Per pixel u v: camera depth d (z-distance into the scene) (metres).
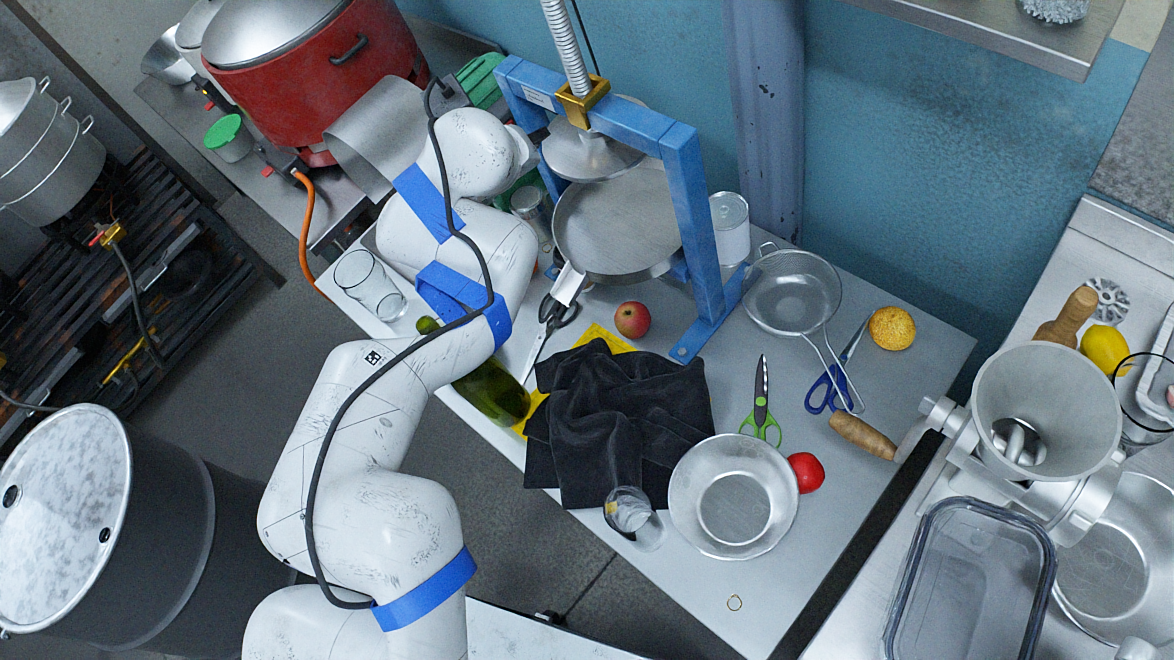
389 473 0.438
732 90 0.969
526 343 1.177
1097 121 0.697
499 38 1.558
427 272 0.542
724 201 1.092
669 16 1.095
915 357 0.990
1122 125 0.673
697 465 0.945
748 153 1.053
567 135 0.894
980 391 0.523
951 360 0.972
